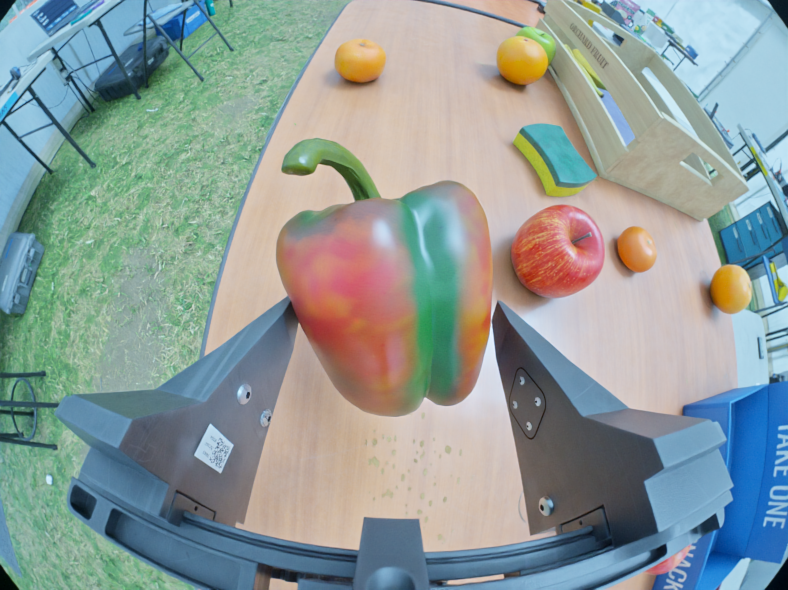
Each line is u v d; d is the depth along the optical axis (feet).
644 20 2.276
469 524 0.595
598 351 0.776
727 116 4.762
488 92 1.085
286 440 0.617
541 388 0.242
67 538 1.549
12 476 1.493
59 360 2.430
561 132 0.936
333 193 0.825
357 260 0.237
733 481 0.620
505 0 1.713
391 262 0.243
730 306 0.794
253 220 0.772
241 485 0.231
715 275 0.890
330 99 0.955
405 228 0.253
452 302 0.275
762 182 3.961
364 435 0.644
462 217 0.273
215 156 3.633
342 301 0.246
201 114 3.885
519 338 0.283
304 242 0.248
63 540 1.499
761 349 1.206
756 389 0.574
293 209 0.796
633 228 0.834
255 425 0.261
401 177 0.869
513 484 0.637
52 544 1.362
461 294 0.274
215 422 0.198
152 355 2.743
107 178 3.341
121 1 2.025
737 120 4.366
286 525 0.549
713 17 3.285
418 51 1.138
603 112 0.928
